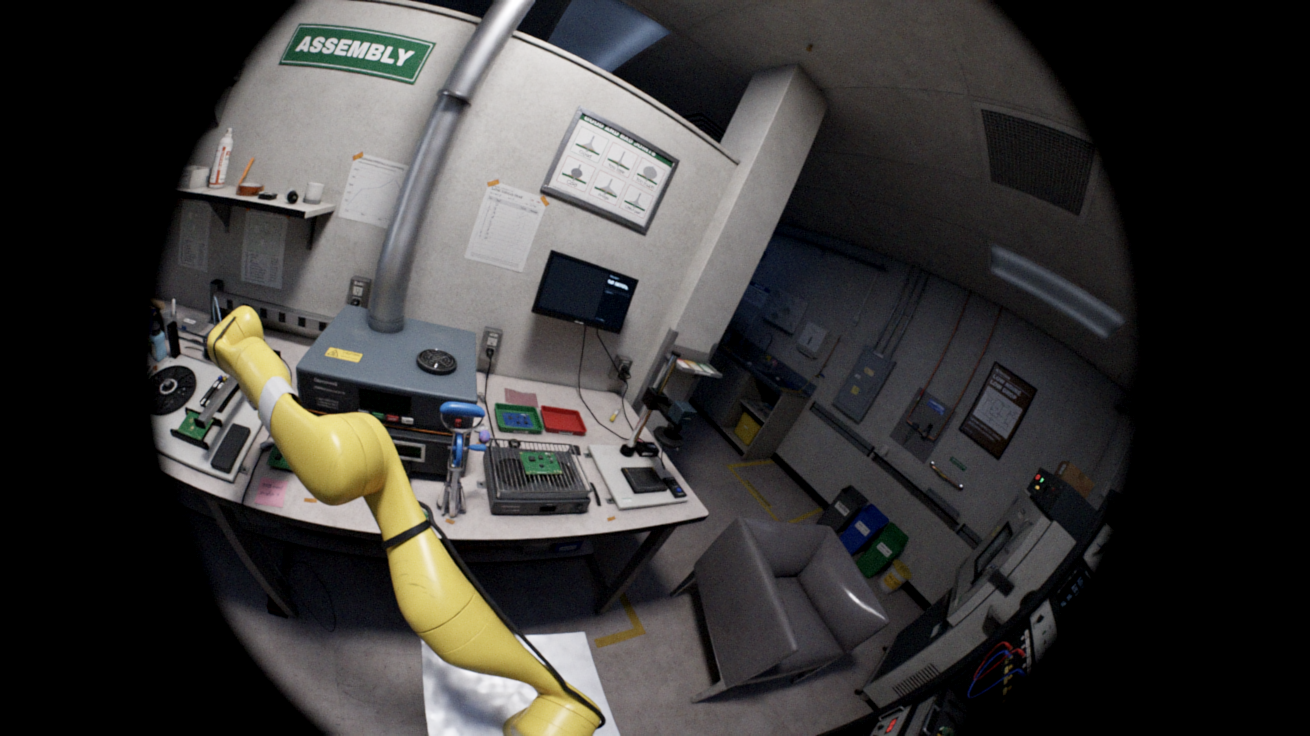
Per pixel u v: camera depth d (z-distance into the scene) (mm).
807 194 2664
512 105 812
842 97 1103
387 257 619
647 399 1046
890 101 915
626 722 779
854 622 984
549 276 1056
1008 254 1192
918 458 2344
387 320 674
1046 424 1331
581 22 1237
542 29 1373
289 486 392
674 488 1036
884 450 2549
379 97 584
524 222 1033
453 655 199
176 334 251
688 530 2115
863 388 2886
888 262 2898
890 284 2865
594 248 1199
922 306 2548
